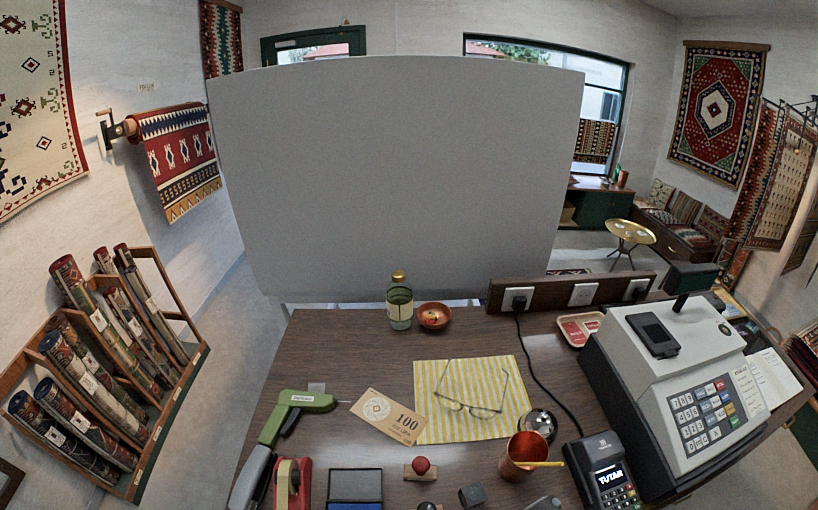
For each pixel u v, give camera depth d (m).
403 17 2.375
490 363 0.659
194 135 1.604
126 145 1.192
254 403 1.399
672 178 2.952
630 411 0.433
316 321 0.785
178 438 1.119
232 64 2.173
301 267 0.907
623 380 0.478
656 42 2.354
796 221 1.272
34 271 0.626
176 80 1.521
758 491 0.586
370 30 2.433
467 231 0.867
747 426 0.290
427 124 0.697
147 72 1.221
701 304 0.532
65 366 0.624
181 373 1.381
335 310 0.827
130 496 0.696
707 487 0.765
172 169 1.427
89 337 0.930
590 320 0.766
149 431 1.037
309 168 0.740
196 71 1.720
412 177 0.771
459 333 0.752
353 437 0.503
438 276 0.951
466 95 0.660
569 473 0.417
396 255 0.900
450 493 0.409
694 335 0.453
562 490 0.390
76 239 0.891
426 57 0.608
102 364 0.986
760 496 0.556
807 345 0.815
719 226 2.204
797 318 1.230
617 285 0.782
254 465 0.389
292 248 0.868
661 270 2.511
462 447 0.486
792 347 0.937
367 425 0.527
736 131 1.829
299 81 0.618
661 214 2.793
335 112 0.667
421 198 0.805
